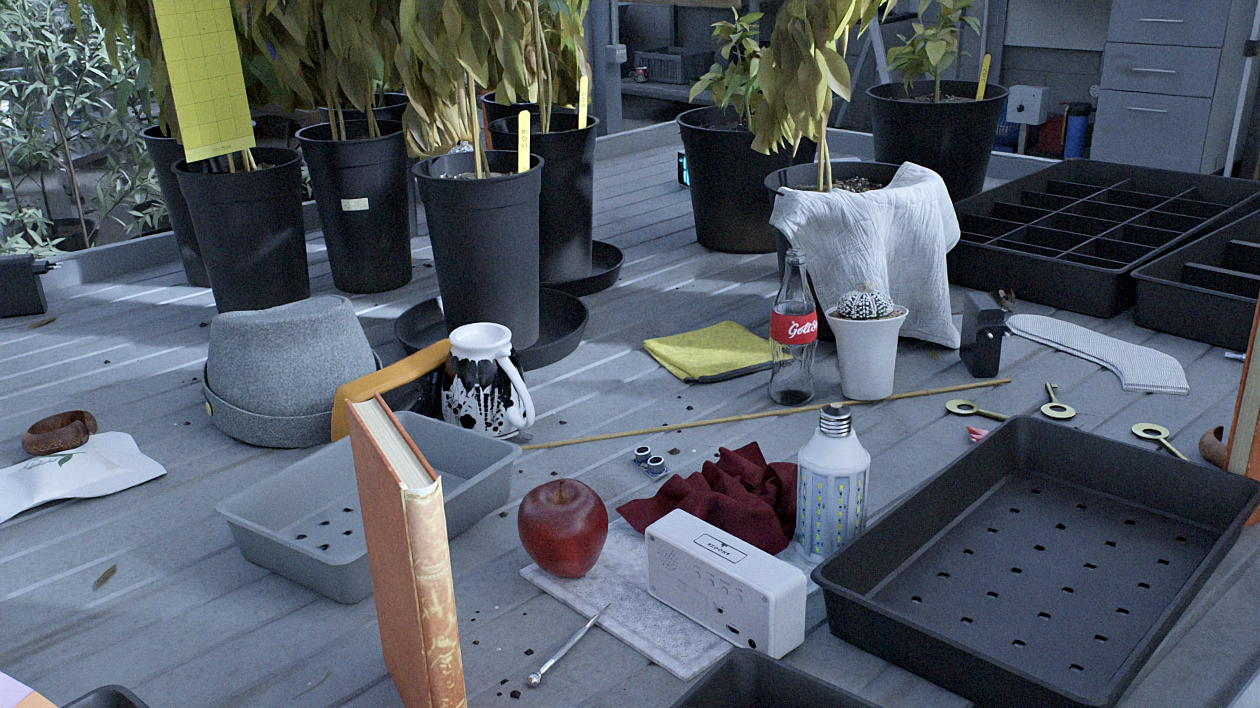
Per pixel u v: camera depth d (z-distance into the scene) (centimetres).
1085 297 141.0
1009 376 125.8
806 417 117.6
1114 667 78.4
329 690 79.5
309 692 79.4
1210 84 438.9
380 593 76.9
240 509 95.5
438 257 132.1
